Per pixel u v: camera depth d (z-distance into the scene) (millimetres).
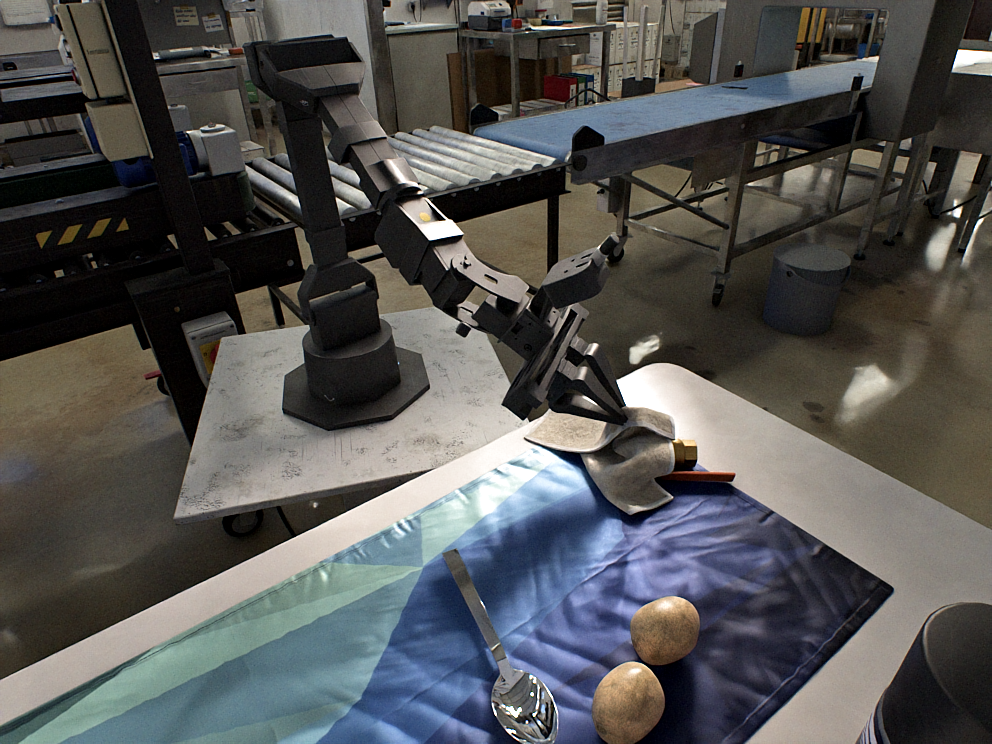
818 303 2272
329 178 756
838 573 504
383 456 763
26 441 1956
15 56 3436
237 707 426
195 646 468
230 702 430
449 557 516
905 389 2030
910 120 2605
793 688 424
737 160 2292
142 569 1505
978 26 7676
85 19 966
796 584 496
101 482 1780
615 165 1950
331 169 1801
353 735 408
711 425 675
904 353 2217
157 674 449
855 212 3496
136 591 1450
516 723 406
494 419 819
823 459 622
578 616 479
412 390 867
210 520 1639
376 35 4443
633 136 1982
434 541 549
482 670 444
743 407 701
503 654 441
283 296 2054
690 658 446
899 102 2556
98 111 1019
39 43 3408
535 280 2855
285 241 1441
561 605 488
